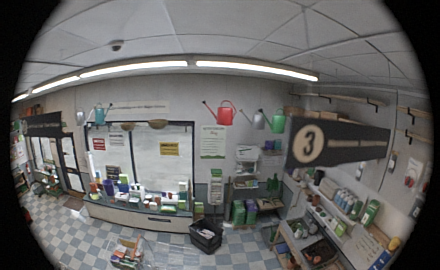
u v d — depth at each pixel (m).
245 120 3.528
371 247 0.995
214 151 3.614
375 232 0.976
